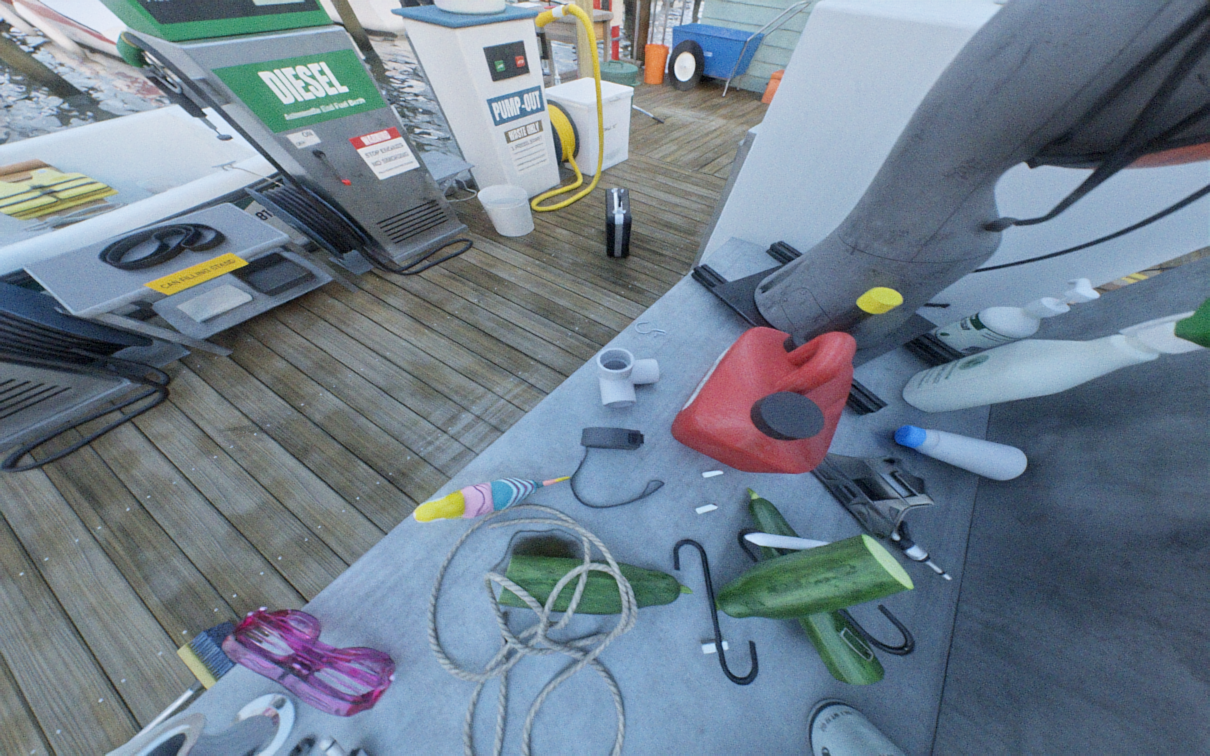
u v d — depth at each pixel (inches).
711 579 12.80
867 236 13.14
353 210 57.62
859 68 16.44
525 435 15.97
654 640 11.66
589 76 91.00
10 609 34.98
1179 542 9.30
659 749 10.14
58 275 43.00
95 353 45.09
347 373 53.89
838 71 16.92
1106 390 13.78
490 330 60.55
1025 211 17.84
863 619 12.26
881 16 14.71
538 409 16.82
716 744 10.25
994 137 8.90
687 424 12.96
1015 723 9.37
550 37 93.70
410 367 55.09
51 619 34.64
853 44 15.86
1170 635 8.35
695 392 15.28
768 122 20.49
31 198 57.06
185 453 45.29
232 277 59.37
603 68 94.56
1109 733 8.06
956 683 11.00
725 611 11.42
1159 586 9.04
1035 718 9.14
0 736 29.85
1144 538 9.90
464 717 10.37
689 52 133.75
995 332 17.38
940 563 13.45
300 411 50.15
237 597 36.35
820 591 9.37
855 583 8.94
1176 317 10.57
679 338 20.04
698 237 80.86
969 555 13.51
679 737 10.31
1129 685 8.31
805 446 10.98
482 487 12.36
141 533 39.55
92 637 33.97
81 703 31.22
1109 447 12.26
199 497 42.10
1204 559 8.75
